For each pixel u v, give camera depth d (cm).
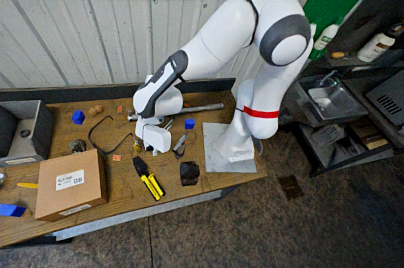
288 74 48.1
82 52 80.0
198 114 106.0
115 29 75.4
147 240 140.6
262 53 38.5
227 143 86.8
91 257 129.5
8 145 76.6
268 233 160.0
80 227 118.2
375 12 104.3
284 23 33.5
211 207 162.4
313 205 182.0
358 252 167.0
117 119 94.2
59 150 80.6
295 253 155.9
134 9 71.4
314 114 128.8
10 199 68.6
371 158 197.7
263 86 54.4
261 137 63.4
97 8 68.0
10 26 66.9
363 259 164.8
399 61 161.3
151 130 69.9
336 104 150.8
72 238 133.1
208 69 44.7
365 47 121.4
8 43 71.2
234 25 36.9
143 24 77.0
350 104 141.7
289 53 35.6
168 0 71.5
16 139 79.6
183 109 102.0
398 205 201.3
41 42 72.2
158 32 81.7
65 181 64.8
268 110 58.7
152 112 53.5
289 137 223.2
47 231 65.5
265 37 36.2
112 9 69.1
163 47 88.8
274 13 35.5
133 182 79.4
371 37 121.5
